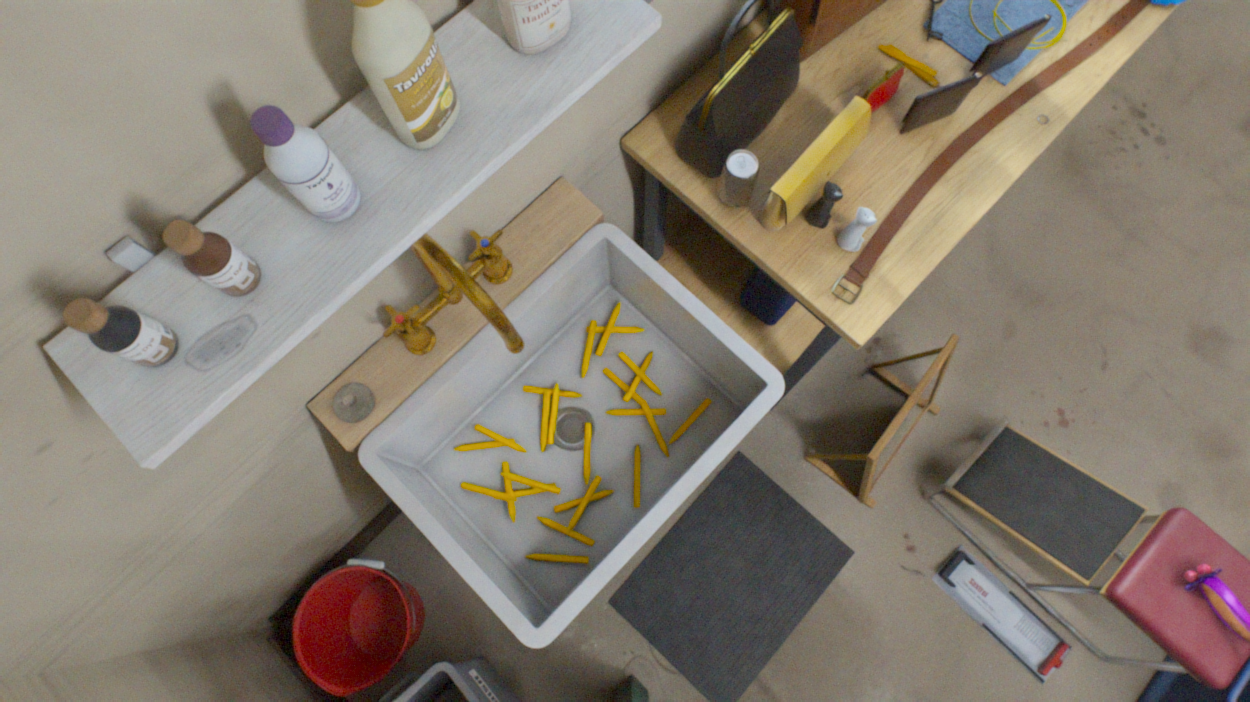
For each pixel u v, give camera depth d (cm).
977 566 196.7
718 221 133.7
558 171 130.0
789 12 123.0
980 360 213.8
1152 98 238.3
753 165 124.0
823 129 138.9
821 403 210.8
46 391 76.3
